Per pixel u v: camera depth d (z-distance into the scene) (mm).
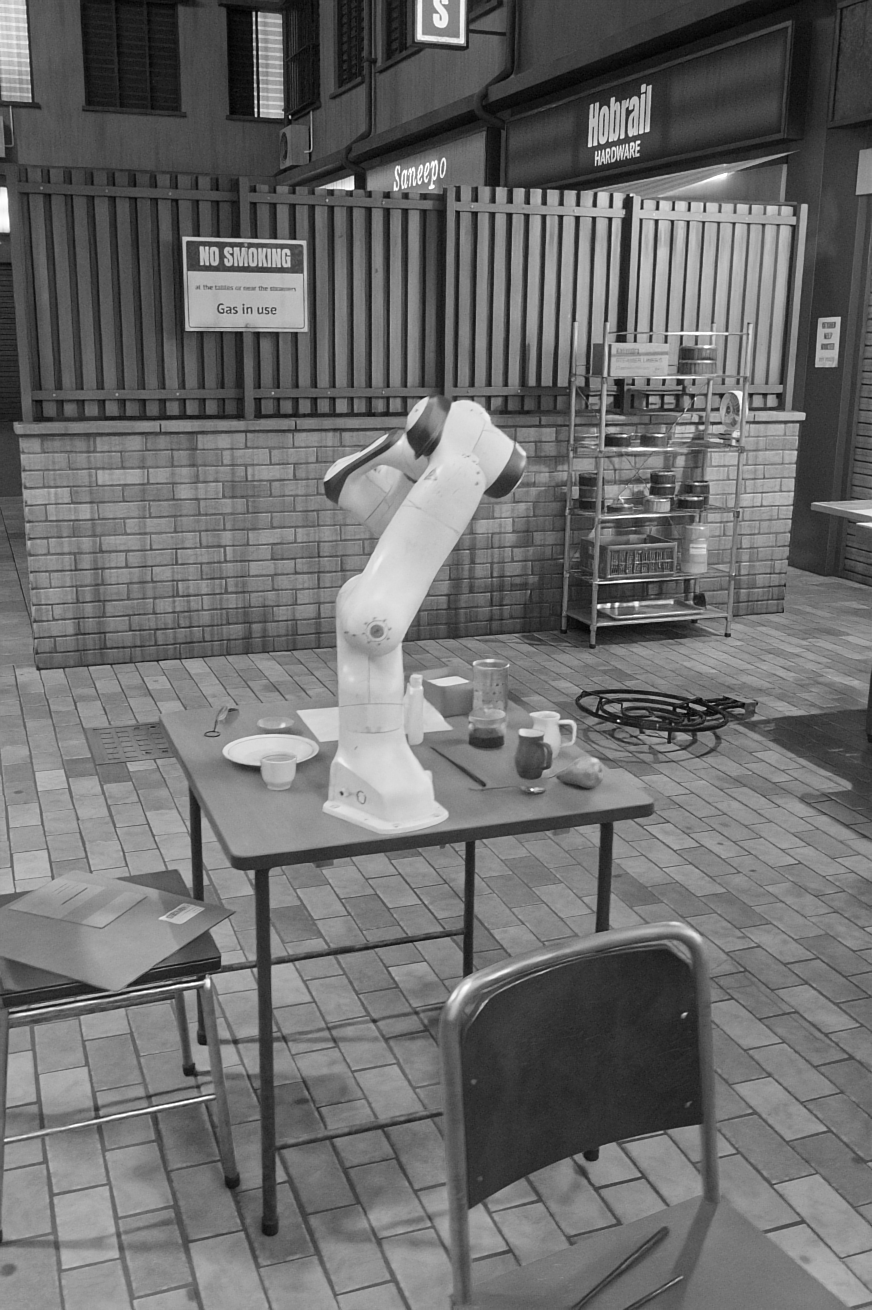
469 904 2992
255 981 3124
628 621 6376
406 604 2058
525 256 6274
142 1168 2430
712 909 3535
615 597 6767
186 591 5968
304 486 6042
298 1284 2141
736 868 3803
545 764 2342
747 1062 2801
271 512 6021
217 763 2406
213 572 5991
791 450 6919
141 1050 2822
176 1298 2110
